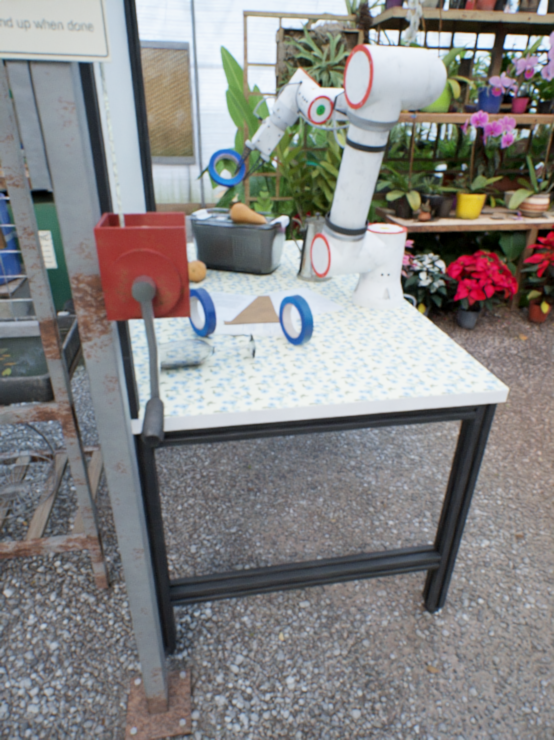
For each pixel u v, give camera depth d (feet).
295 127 11.683
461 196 10.147
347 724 3.643
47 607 4.427
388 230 4.434
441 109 9.843
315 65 9.666
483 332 10.097
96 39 1.722
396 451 6.536
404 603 4.531
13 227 9.285
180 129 18.675
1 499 4.730
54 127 1.835
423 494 5.803
